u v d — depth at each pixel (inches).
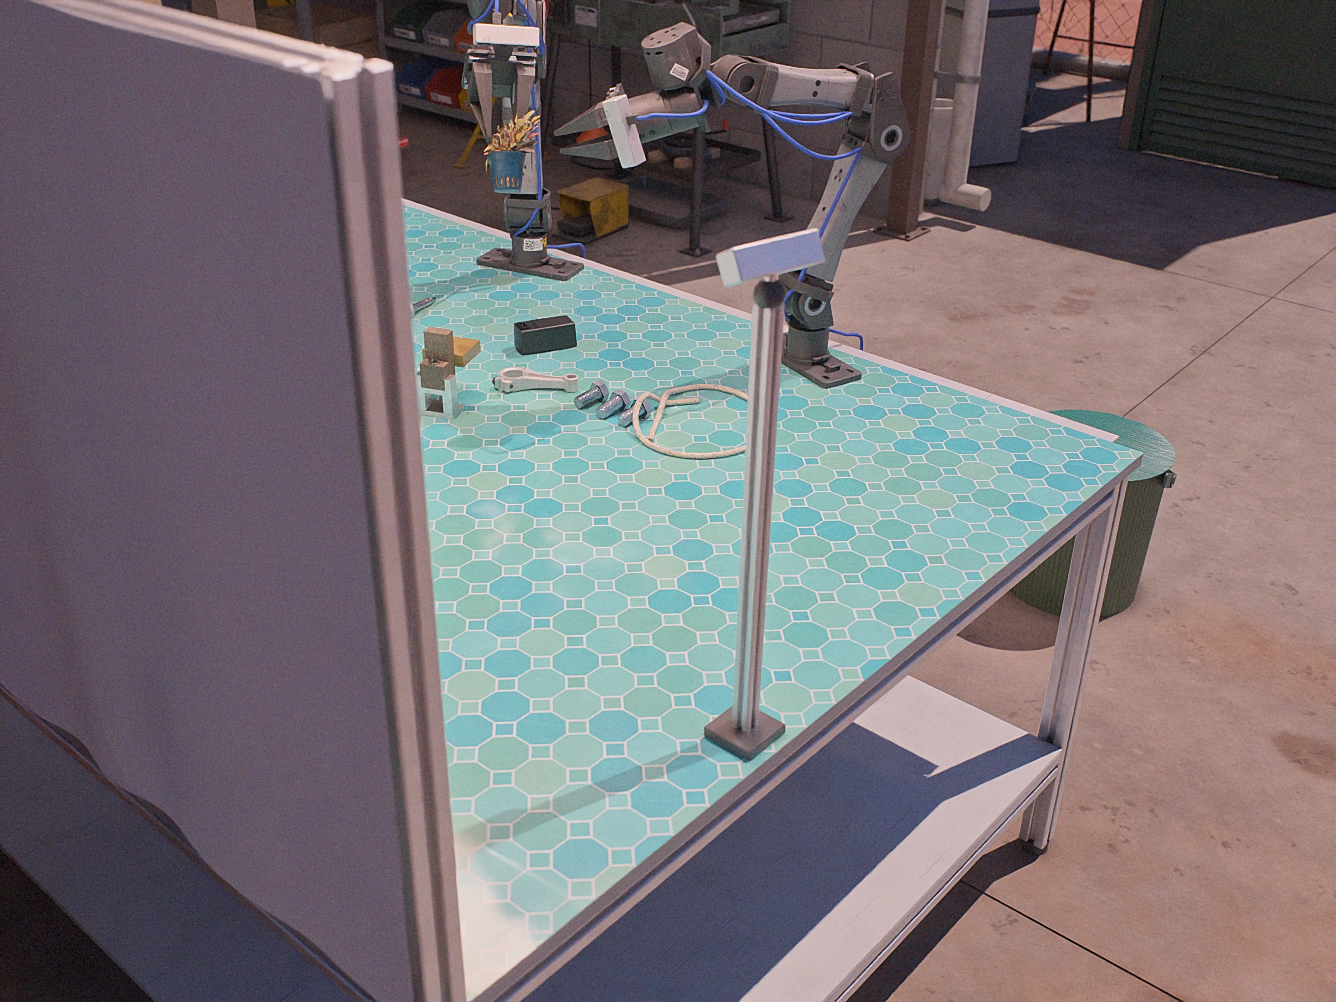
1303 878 88.08
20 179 38.57
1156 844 90.53
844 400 81.19
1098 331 165.16
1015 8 211.44
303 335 31.95
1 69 36.88
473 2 77.00
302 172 29.51
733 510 69.93
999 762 83.46
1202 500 130.12
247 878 46.26
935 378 84.31
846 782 81.71
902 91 185.37
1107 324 167.08
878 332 163.94
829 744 84.68
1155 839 90.93
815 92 75.98
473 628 60.72
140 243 34.91
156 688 46.13
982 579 64.72
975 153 221.05
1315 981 80.94
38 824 77.72
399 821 38.31
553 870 48.22
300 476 34.49
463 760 53.15
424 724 37.36
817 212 81.73
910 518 69.49
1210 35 218.17
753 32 178.69
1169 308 171.84
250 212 31.47
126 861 75.35
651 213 196.85
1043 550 70.58
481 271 98.68
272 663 39.44
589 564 65.36
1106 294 175.66
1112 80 277.31
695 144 181.76
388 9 252.43
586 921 47.15
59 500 45.16
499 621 61.21
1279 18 210.79
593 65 225.43
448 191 208.58
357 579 34.24
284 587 37.21
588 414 79.12
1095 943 83.19
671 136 194.45
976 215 202.28
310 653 37.67
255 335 33.31
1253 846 90.50
